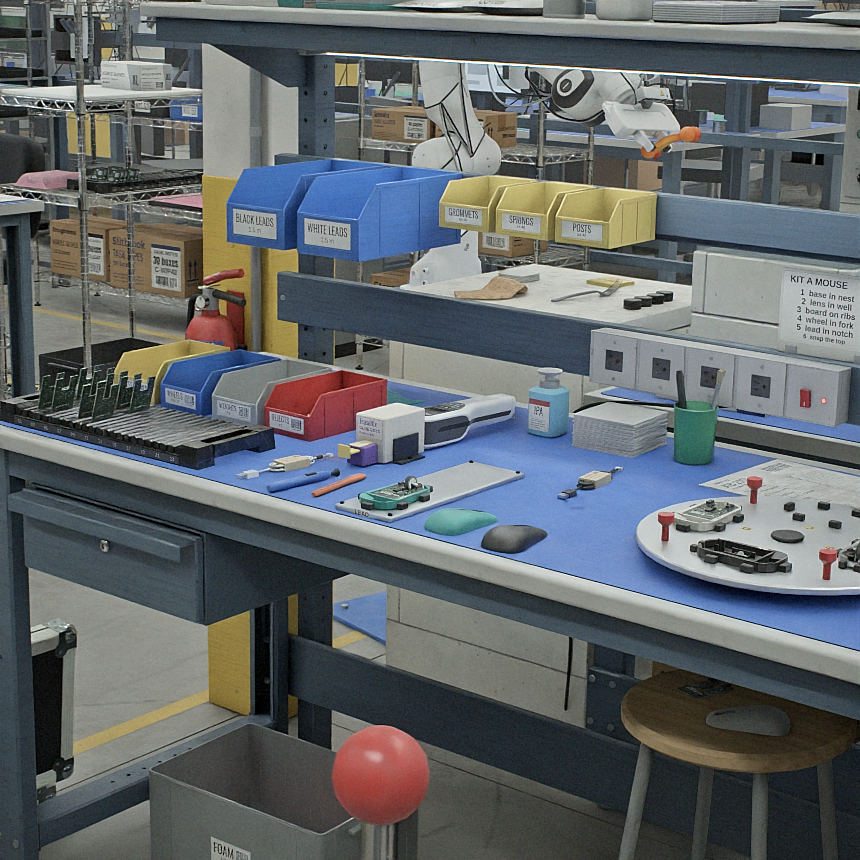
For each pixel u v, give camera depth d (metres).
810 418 2.852
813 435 3.207
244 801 3.592
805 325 2.892
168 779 3.321
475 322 3.293
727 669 2.256
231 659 4.086
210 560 2.836
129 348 6.553
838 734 2.523
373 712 3.634
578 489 2.738
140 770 3.523
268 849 3.197
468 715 3.475
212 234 3.883
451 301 3.320
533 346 3.221
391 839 0.687
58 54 11.431
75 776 3.781
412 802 0.676
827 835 2.662
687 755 2.476
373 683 3.619
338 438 3.019
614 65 2.698
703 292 3.589
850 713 2.158
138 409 3.061
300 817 3.531
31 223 6.579
